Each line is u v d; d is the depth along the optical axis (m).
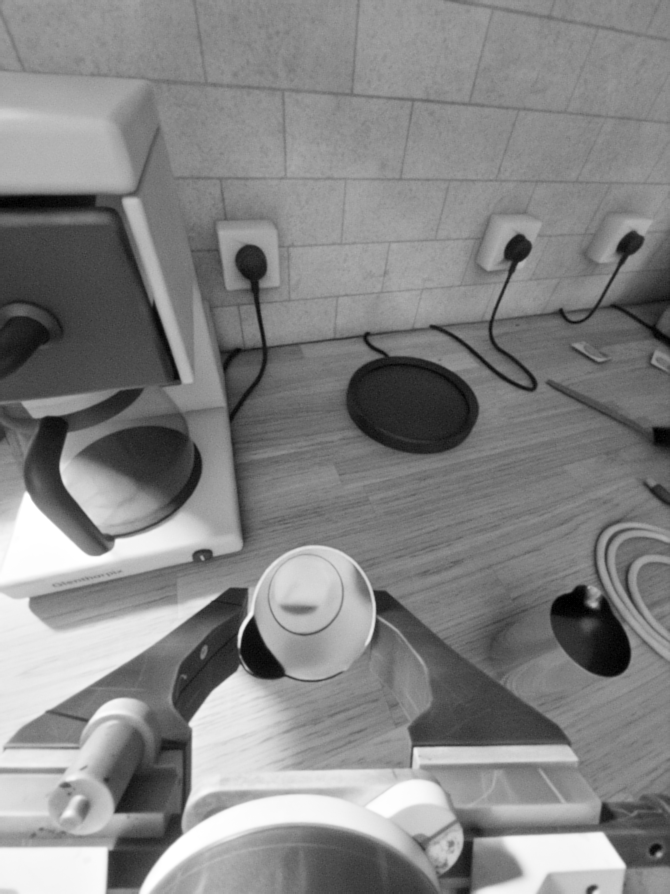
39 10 0.275
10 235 0.122
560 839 0.074
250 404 0.478
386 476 0.414
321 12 0.325
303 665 0.151
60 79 0.186
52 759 0.078
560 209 0.558
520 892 0.065
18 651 0.273
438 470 0.426
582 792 0.079
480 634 0.307
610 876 0.069
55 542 0.296
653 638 0.308
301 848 0.052
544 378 0.571
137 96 0.167
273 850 0.052
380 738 0.255
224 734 0.250
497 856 0.071
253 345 0.558
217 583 0.319
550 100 0.440
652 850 0.078
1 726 0.243
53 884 0.063
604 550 0.370
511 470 0.435
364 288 0.548
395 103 0.393
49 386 0.166
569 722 0.269
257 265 0.415
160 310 0.161
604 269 0.685
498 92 0.416
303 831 0.054
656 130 0.513
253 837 0.054
